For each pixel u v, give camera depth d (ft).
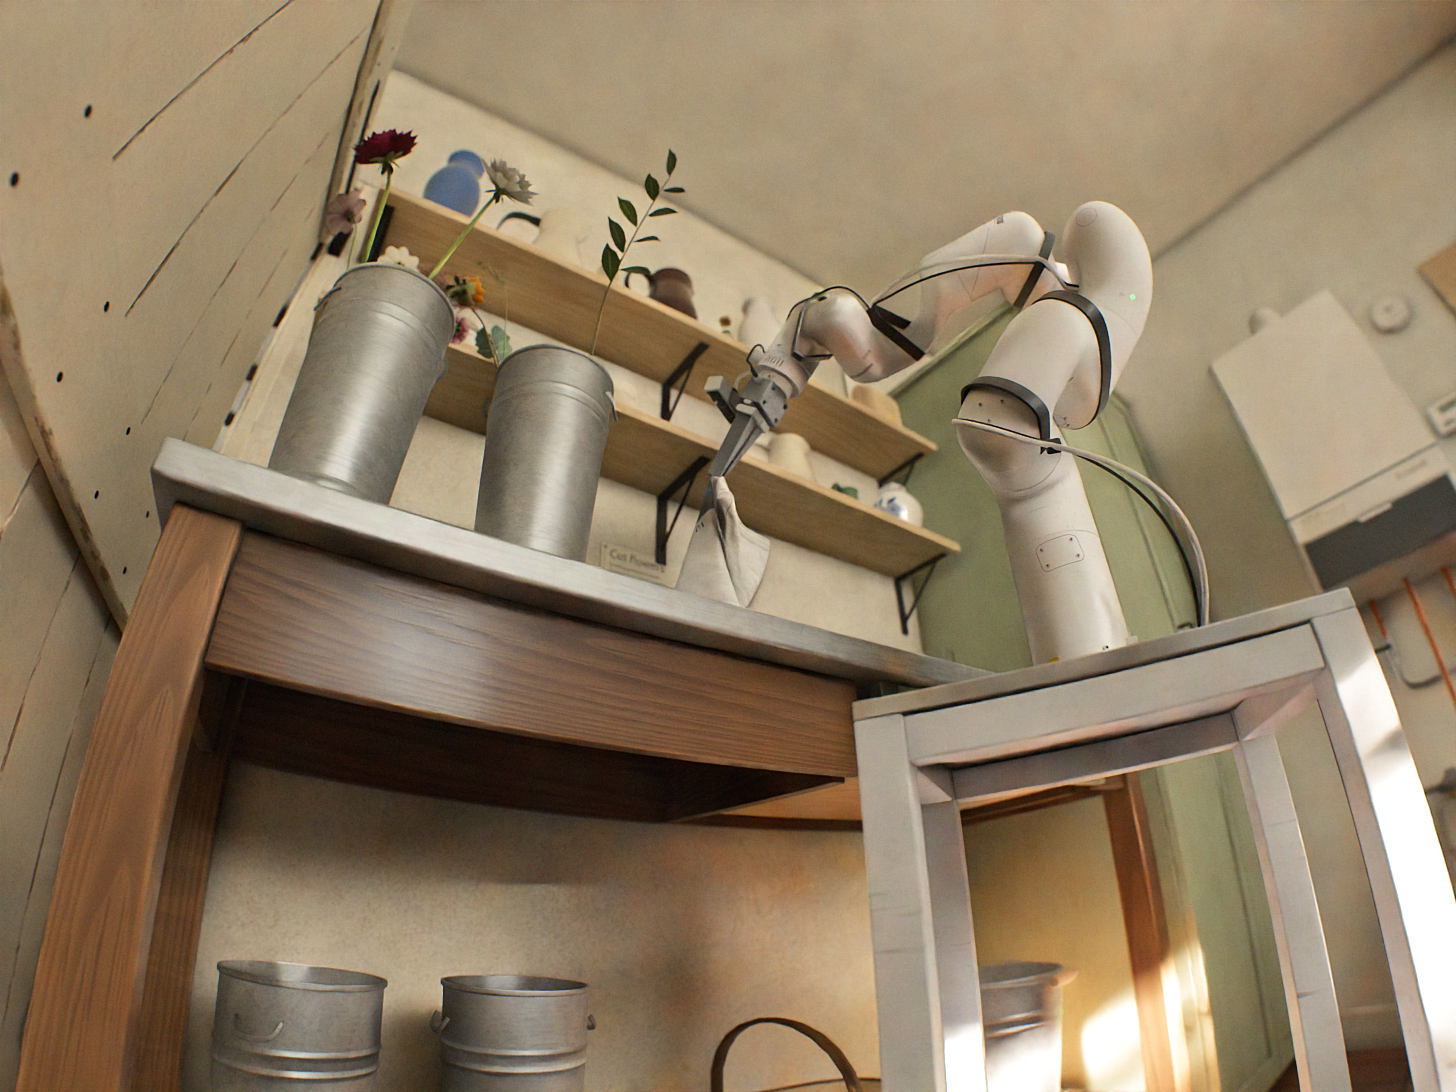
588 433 2.650
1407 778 1.027
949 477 6.078
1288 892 1.617
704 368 5.203
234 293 2.498
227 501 1.468
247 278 2.610
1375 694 1.132
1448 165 4.302
